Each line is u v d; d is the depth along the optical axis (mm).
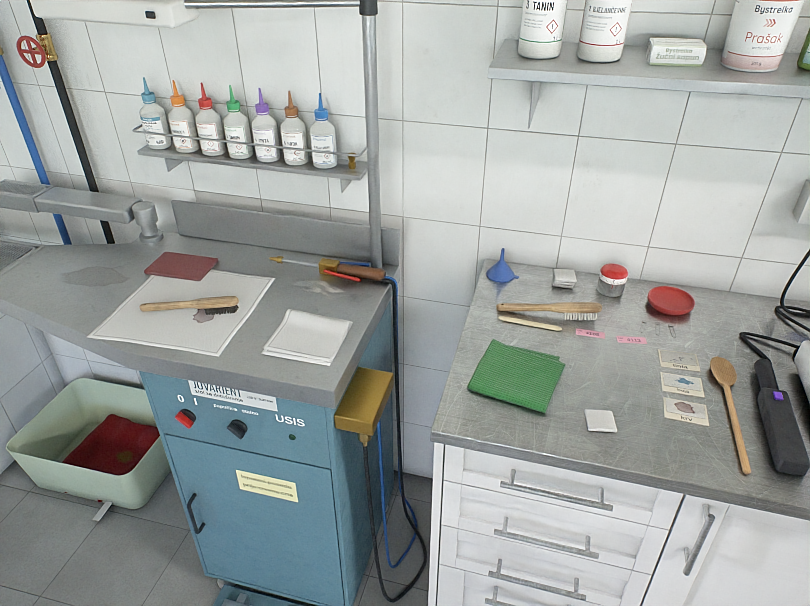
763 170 1322
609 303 1452
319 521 1503
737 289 1486
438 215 1583
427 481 2164
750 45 1070
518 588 1402
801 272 1423
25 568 1916
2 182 1752
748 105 1261
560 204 1481
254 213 1594
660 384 1229
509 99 1375
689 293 1483
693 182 1372
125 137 1704
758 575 1185
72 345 2284
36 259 1598
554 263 1573
